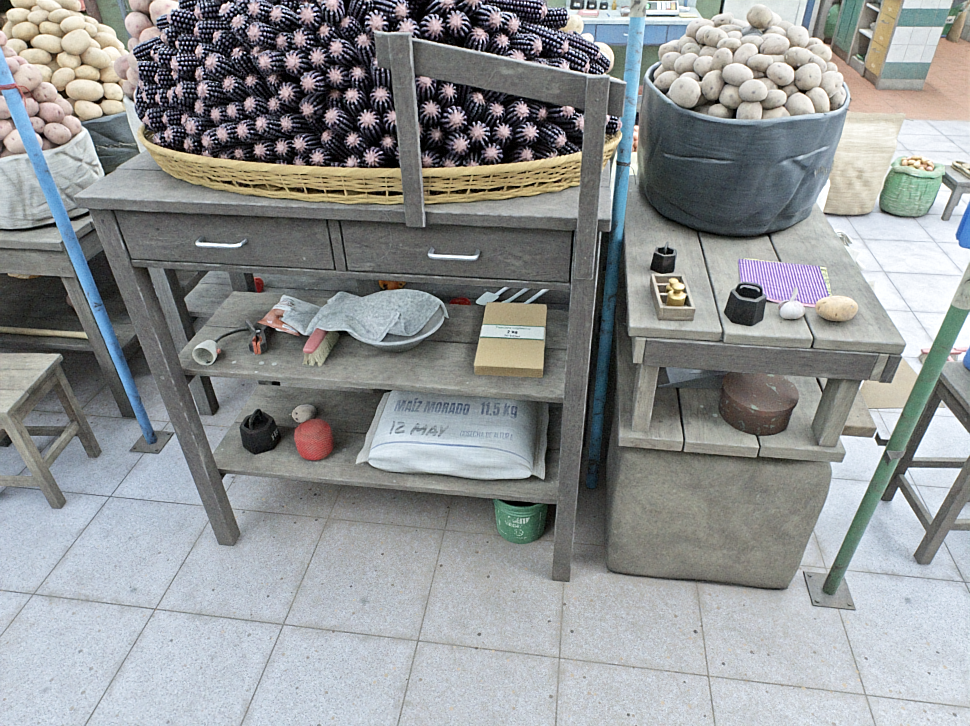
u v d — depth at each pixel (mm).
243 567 2122
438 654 1875
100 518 2294
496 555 2143
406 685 1805
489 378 1775
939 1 5979
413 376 1787
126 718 1747
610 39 5041
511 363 1772
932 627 1917
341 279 2672
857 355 1474
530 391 1728
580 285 1450
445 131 1447
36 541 2218
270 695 1789
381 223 1434
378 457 1975
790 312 1501
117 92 2585
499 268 1459
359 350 1889
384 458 1969
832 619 1942
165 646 1908
